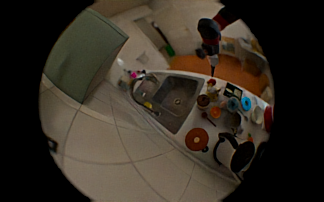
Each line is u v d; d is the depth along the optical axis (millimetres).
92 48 104
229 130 221
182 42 1644
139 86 987
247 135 107
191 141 251
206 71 1385
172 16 805
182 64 2009
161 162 164
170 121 477
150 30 2829
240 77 700
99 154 75
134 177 73
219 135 195
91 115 153
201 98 353
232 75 874
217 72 1174
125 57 1303
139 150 174
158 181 82
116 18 548
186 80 601
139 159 136
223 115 283
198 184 73
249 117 135
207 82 421
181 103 677
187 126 401
